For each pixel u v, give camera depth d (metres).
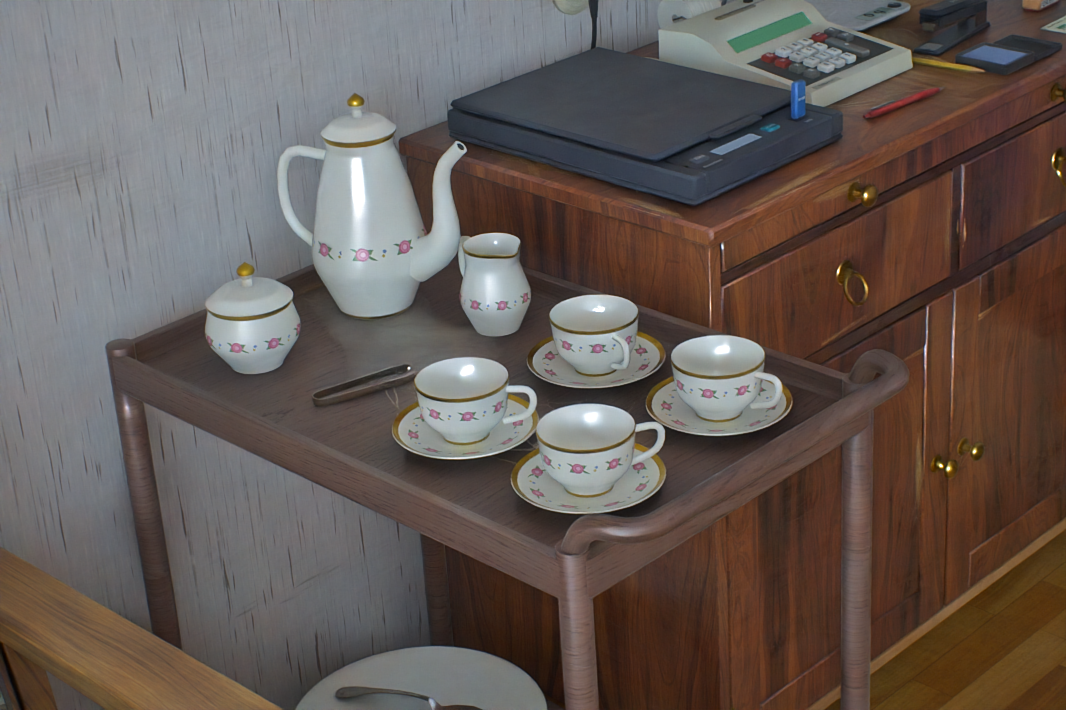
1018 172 2.546
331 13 2.310
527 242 2.330
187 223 2.241
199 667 1.842
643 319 2.142
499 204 2.341
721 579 2.309
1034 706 2.701
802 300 2.278
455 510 1.786
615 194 2.207
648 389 2.025
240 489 2.402
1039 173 2.584
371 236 2.156
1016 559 2.822
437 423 1.904
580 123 2.277
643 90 2.368
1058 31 2.632
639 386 2.032
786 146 2.239
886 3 2.732
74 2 2.064
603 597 2.461
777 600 2.413
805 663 2.497
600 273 2.261
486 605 2.639
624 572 1.740
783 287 2.245
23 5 2.023
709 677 2.373
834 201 2.271
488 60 2.510
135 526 2.210
